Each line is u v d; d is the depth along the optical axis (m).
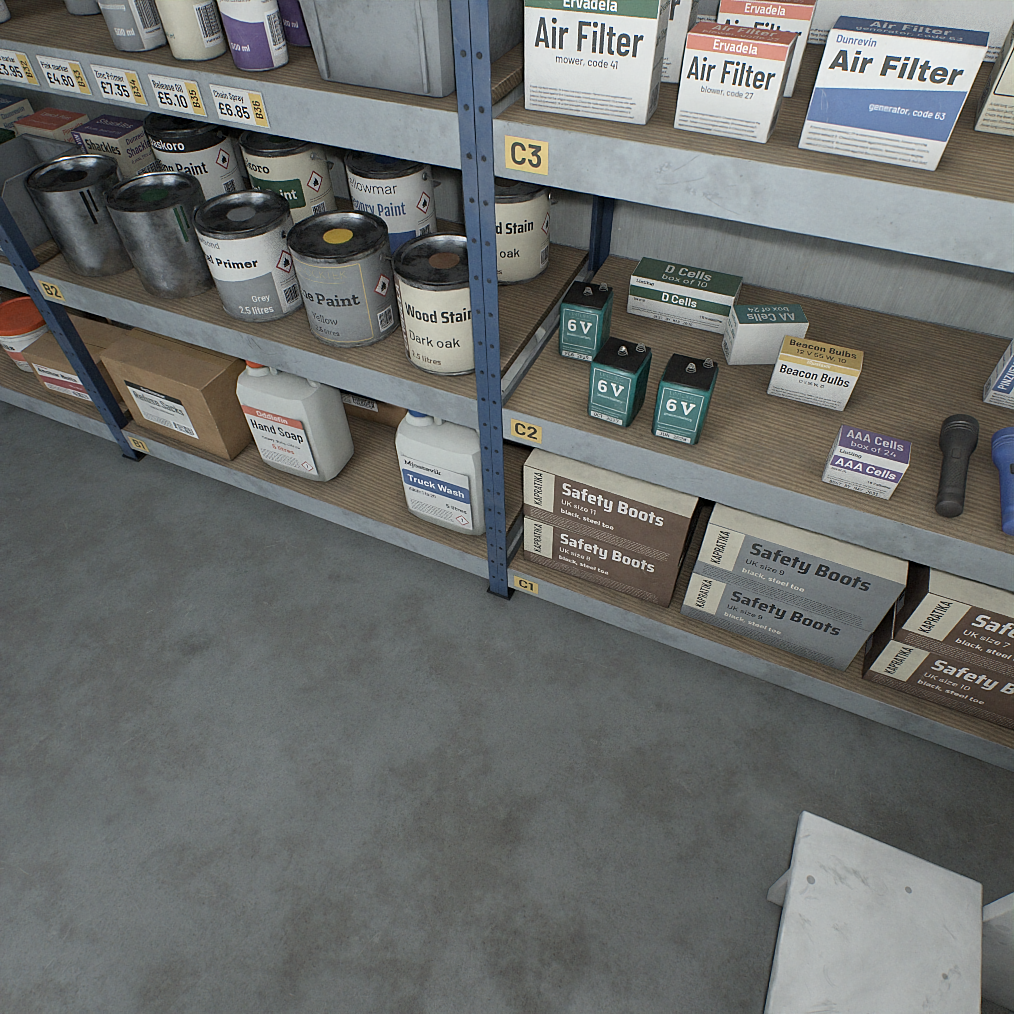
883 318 1.186
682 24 0.769
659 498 1.119
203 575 1.470
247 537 1.536
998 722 1.124
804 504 0.933
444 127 0.776
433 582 1.449
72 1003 0.986
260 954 1.022
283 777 1.190
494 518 1.248
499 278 1.262
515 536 1.526
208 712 1.269
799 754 1.203
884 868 0.856
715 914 1.047
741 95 0.679
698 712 1.255
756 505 0.970
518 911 1.053
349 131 0.829
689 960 1.009
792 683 1.221
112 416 1.594
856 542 0.941
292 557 1.498
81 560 1.501
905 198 0.638
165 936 1.039
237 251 1.108
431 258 1.040
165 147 1.375
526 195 1.158
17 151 1.439
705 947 1.019
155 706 1.278
